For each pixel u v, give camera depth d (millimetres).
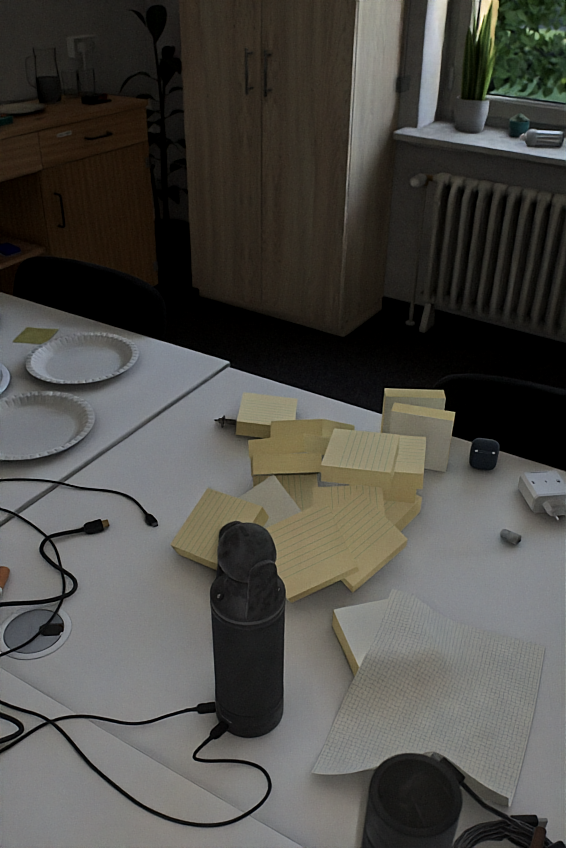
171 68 3458
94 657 969
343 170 2998
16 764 822
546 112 3110
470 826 789
